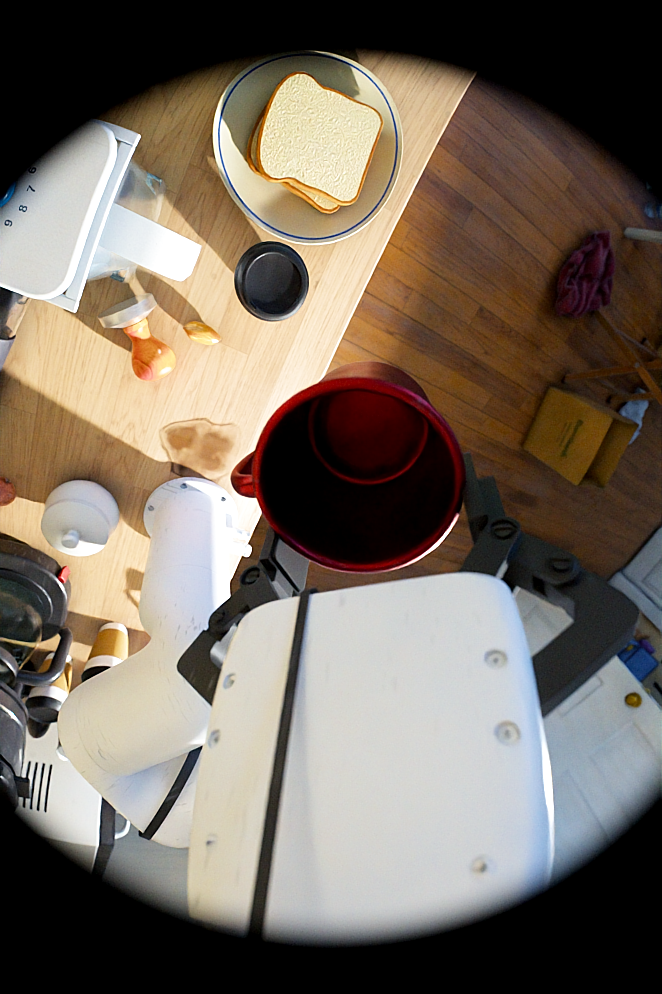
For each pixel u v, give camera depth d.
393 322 1.327
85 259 0.196
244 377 0.460
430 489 0.191
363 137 0.331
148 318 0.399
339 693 0.103
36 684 0.432
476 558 0.128
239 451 0.509
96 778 0.288
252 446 0.510
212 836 0.089
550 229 1.270
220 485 0.529
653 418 1.926
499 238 1.252
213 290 0.402
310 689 0.107
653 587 2.460
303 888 0.071
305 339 0.455
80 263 0.197
